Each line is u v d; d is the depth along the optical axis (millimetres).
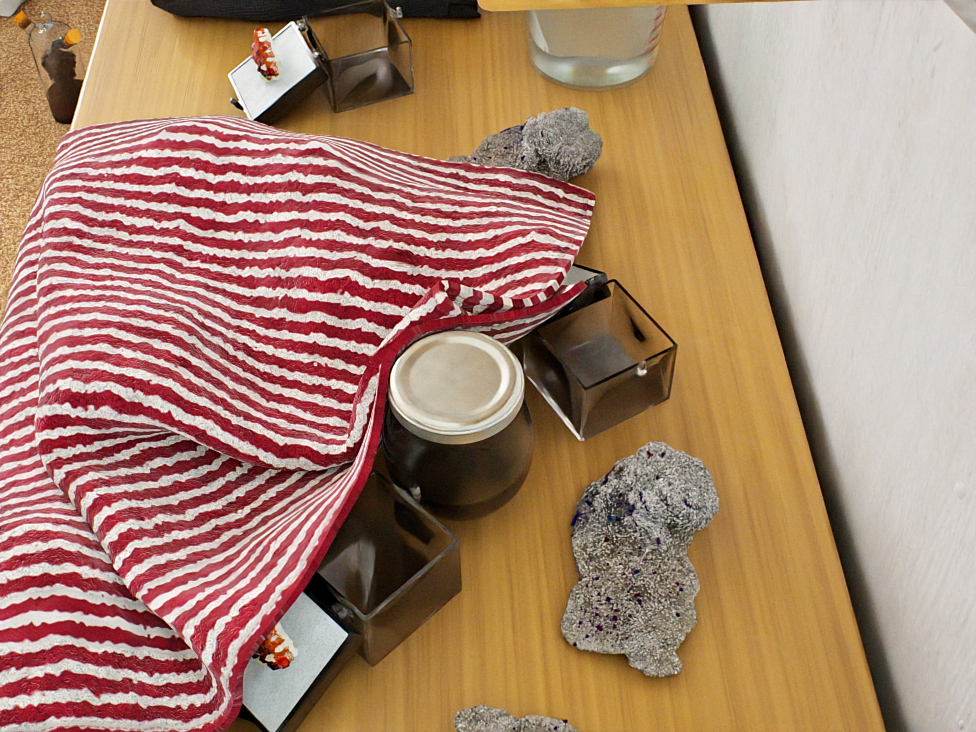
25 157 2071
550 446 627
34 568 525
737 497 605
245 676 529
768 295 753
